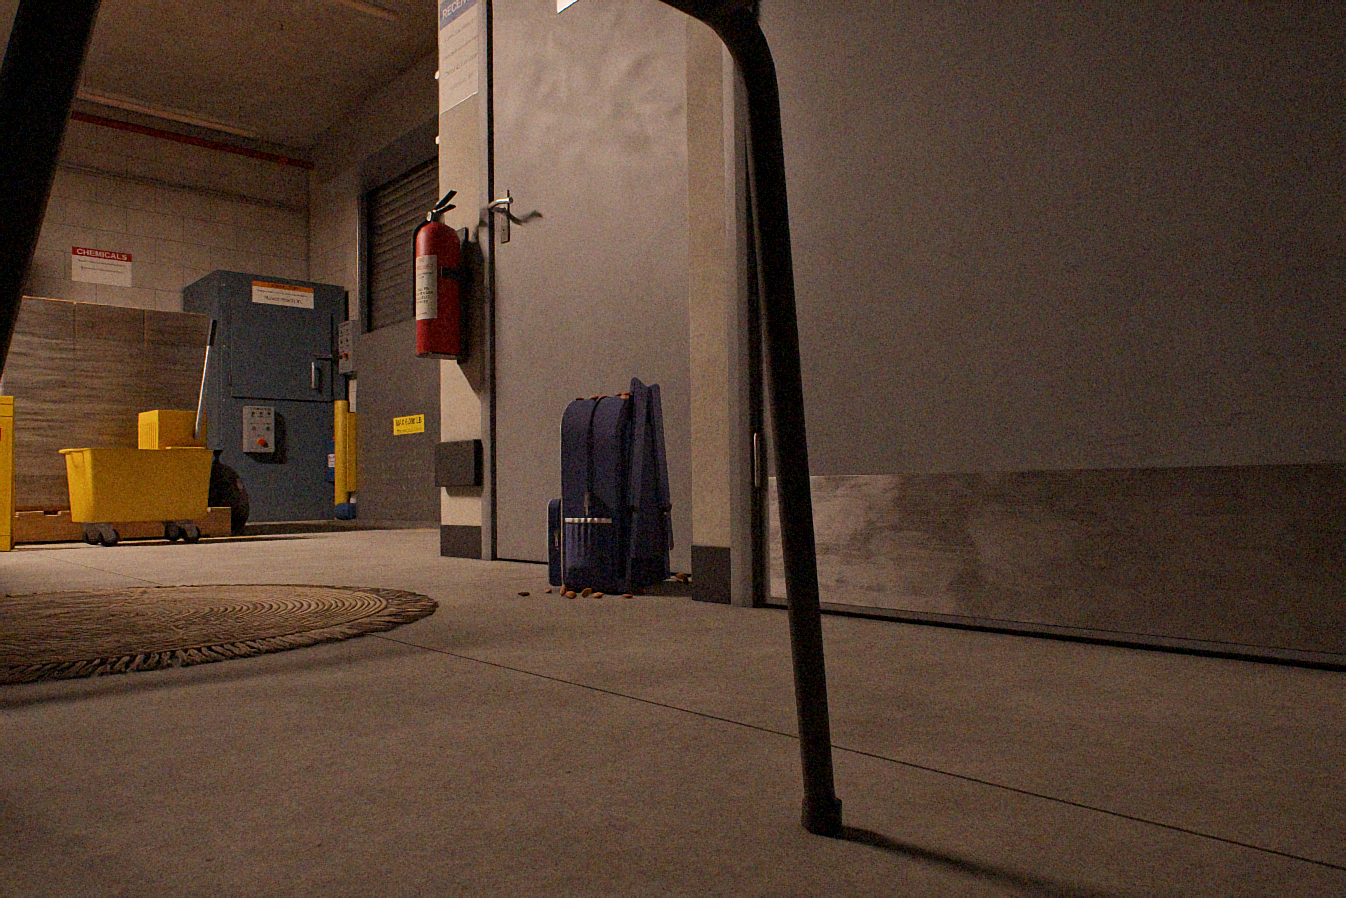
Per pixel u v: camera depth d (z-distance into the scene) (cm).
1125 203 117.9
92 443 435.1
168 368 457.0
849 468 149.0
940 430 137.0
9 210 25.7
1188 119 112.6
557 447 259.7
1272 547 105.6
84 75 683.0
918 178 140.2
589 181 250.1
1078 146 122.4
